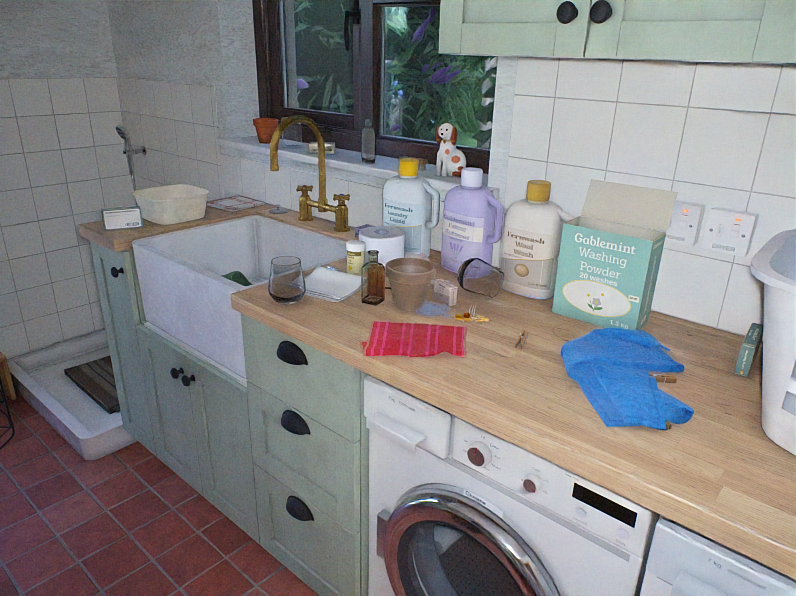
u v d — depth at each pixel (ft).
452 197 5.024
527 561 3.491
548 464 3.304
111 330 6.811
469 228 4.991
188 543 6.216
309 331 4.125
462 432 3.680
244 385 5.242
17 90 8.199
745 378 3.631
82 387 8.704
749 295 4.084
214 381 5.460
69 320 9.573
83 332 9.797
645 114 4.210
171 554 6.077
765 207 3.878
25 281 8.929
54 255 9.137
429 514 3.883
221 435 5.728
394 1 5.978
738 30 2.824
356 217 6.452
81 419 7.992
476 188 4.984
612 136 4.404
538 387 3.478
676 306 4.434
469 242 5.033
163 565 5.946
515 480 3.498
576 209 4.748
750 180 3.893
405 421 3.918
